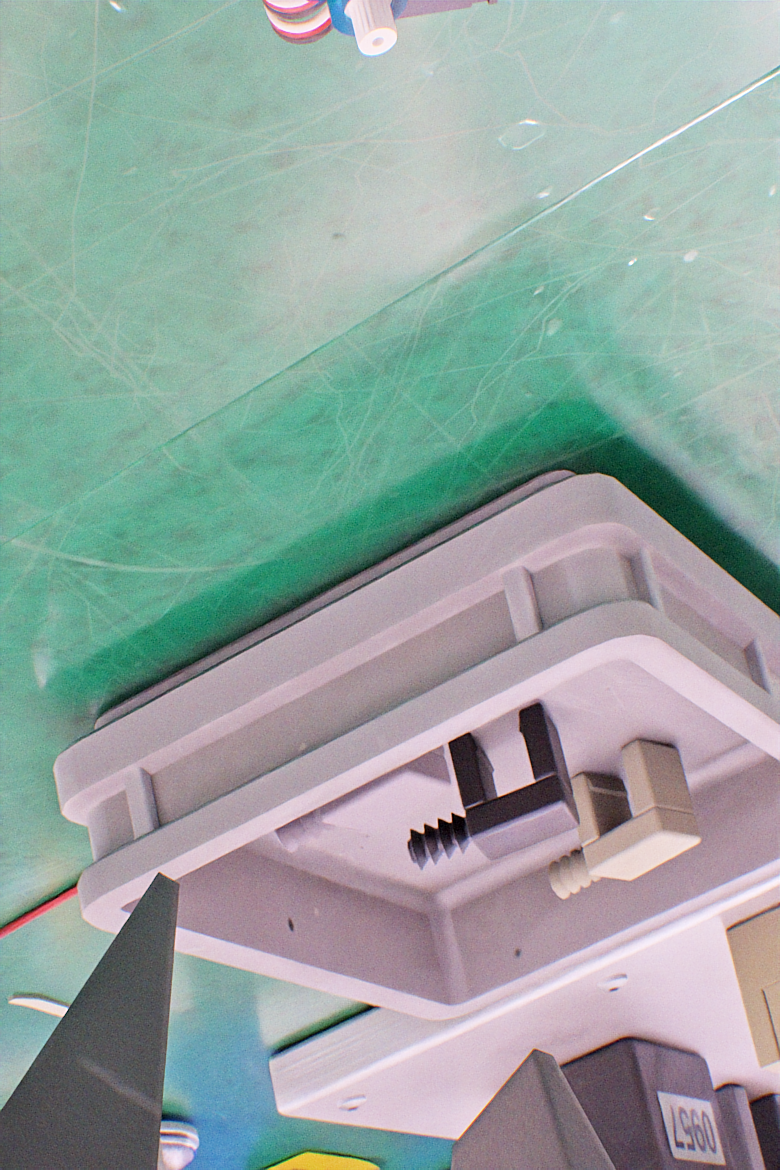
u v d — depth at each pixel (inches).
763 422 15.58
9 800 17.57
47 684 16.04
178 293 12.41
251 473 14.29
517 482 15.36
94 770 16.24
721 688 15.80
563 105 11.89
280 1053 25.29
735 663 16.86
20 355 12.50
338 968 19.09
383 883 20.28
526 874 20.77
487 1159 6.26
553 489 14.93
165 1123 26.24
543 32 11.32
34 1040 22.76
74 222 11.62
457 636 15.23
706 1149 27.09
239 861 18.18
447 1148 31.83
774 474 16.32
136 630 15.70
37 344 12.46
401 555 15.70
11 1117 4.96
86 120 10.96
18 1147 4.91
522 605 14.93
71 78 10.67
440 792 16.55
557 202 12.67
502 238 12.82
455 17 11.04
